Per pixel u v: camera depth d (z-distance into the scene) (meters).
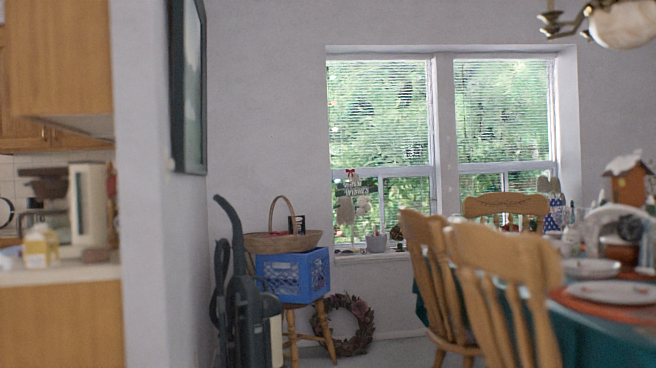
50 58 1.558
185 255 2.129
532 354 1.389
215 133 3.493
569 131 4.012
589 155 3.902
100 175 1.891
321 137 3.599
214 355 3.381
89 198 1.791
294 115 3.571
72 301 1.569
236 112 3.513
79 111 1.571
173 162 1.687
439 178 3.969
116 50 1.537
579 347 1.363
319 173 3.598
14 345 1.545
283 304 2.935
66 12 1.565
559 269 1.259
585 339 1.338
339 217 3.732
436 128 3.985
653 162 3.983
